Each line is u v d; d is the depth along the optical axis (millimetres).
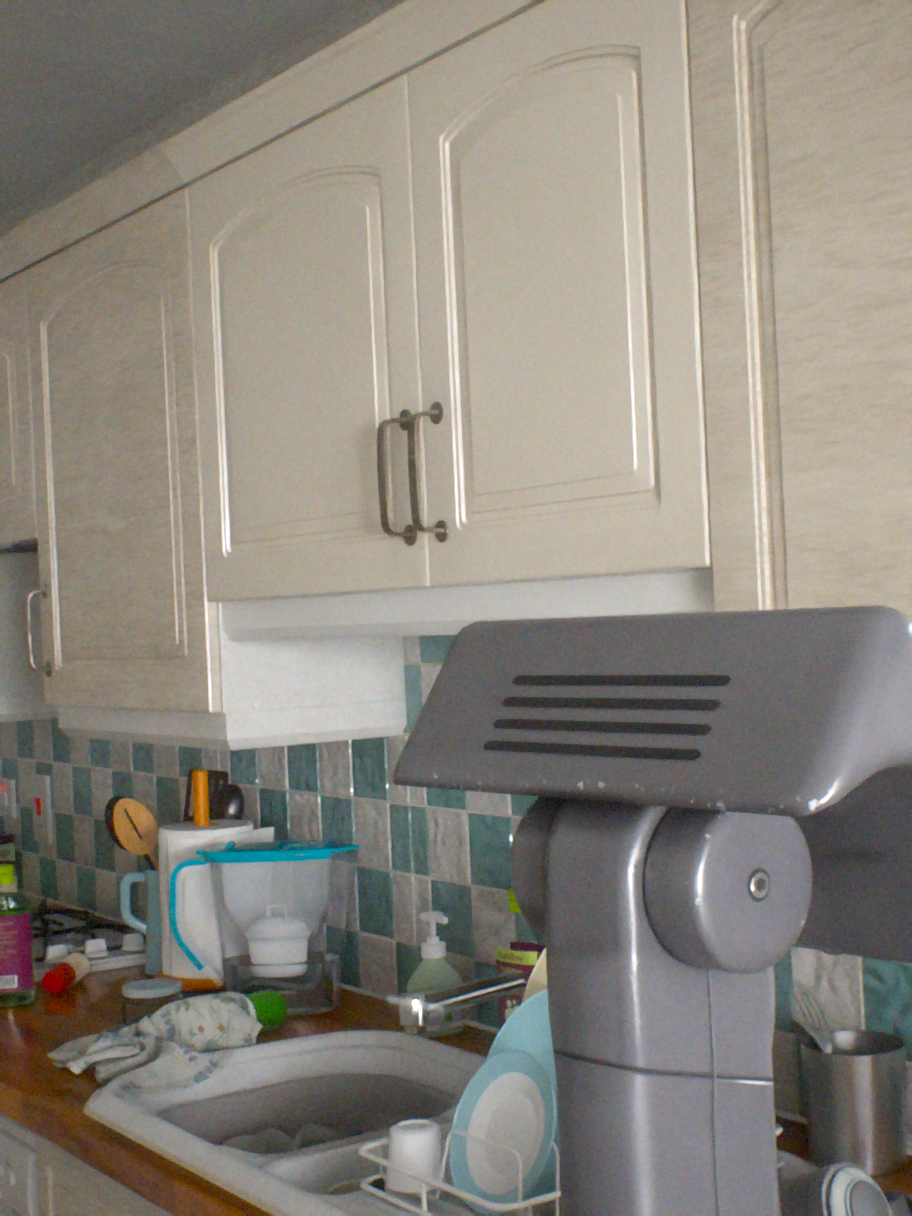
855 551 1411
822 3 1419
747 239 1503
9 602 3473
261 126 2172
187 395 2401
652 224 1599
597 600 1722
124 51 2797
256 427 2240
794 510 1465
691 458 1567
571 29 1686
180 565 2447
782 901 514
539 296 1742
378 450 1934
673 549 1592
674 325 1580
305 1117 2253
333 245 2067
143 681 2554
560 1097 528
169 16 2646
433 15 1836
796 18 1443
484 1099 1644
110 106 3087
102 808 3489
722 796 472
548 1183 1583
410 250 1931
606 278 1656
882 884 536
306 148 2111
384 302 1991
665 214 1584
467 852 2436
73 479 2743
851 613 476
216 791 2899
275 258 2183
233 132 2221
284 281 2167
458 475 1875
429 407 1911
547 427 1739
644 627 535
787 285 1463
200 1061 2228
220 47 2798
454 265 1874
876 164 1379
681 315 1572
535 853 545
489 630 593
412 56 1900
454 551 1881
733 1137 530
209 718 2434
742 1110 532
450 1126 1710
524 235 1759
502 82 1781
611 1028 509
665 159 1582
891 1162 1731
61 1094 2168
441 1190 1724
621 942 508
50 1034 2495
